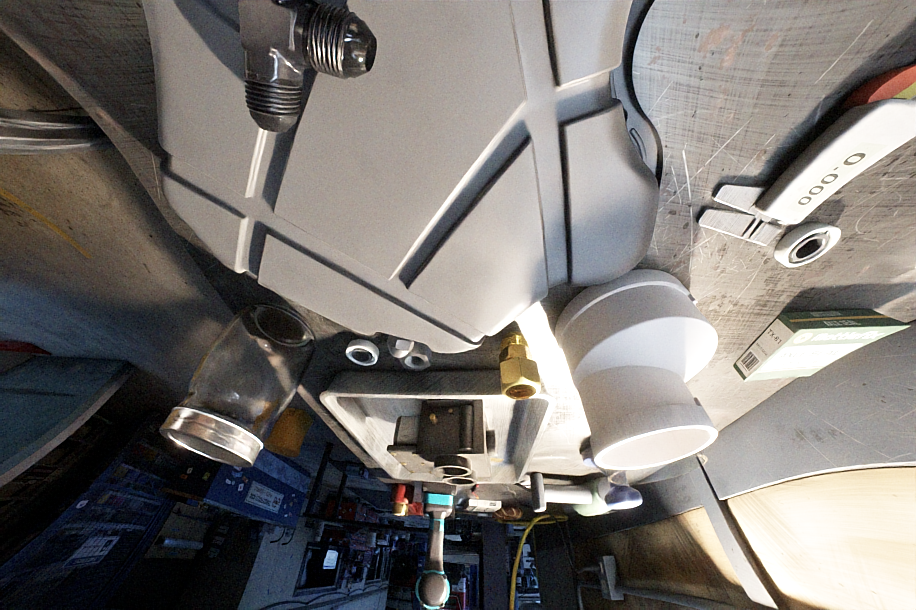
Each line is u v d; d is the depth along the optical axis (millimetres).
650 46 105
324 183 112
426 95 88
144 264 1352
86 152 912
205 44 75
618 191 106
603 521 786
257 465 3269
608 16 67
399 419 344
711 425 139
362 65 70
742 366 256
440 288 150
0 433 1724
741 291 199
